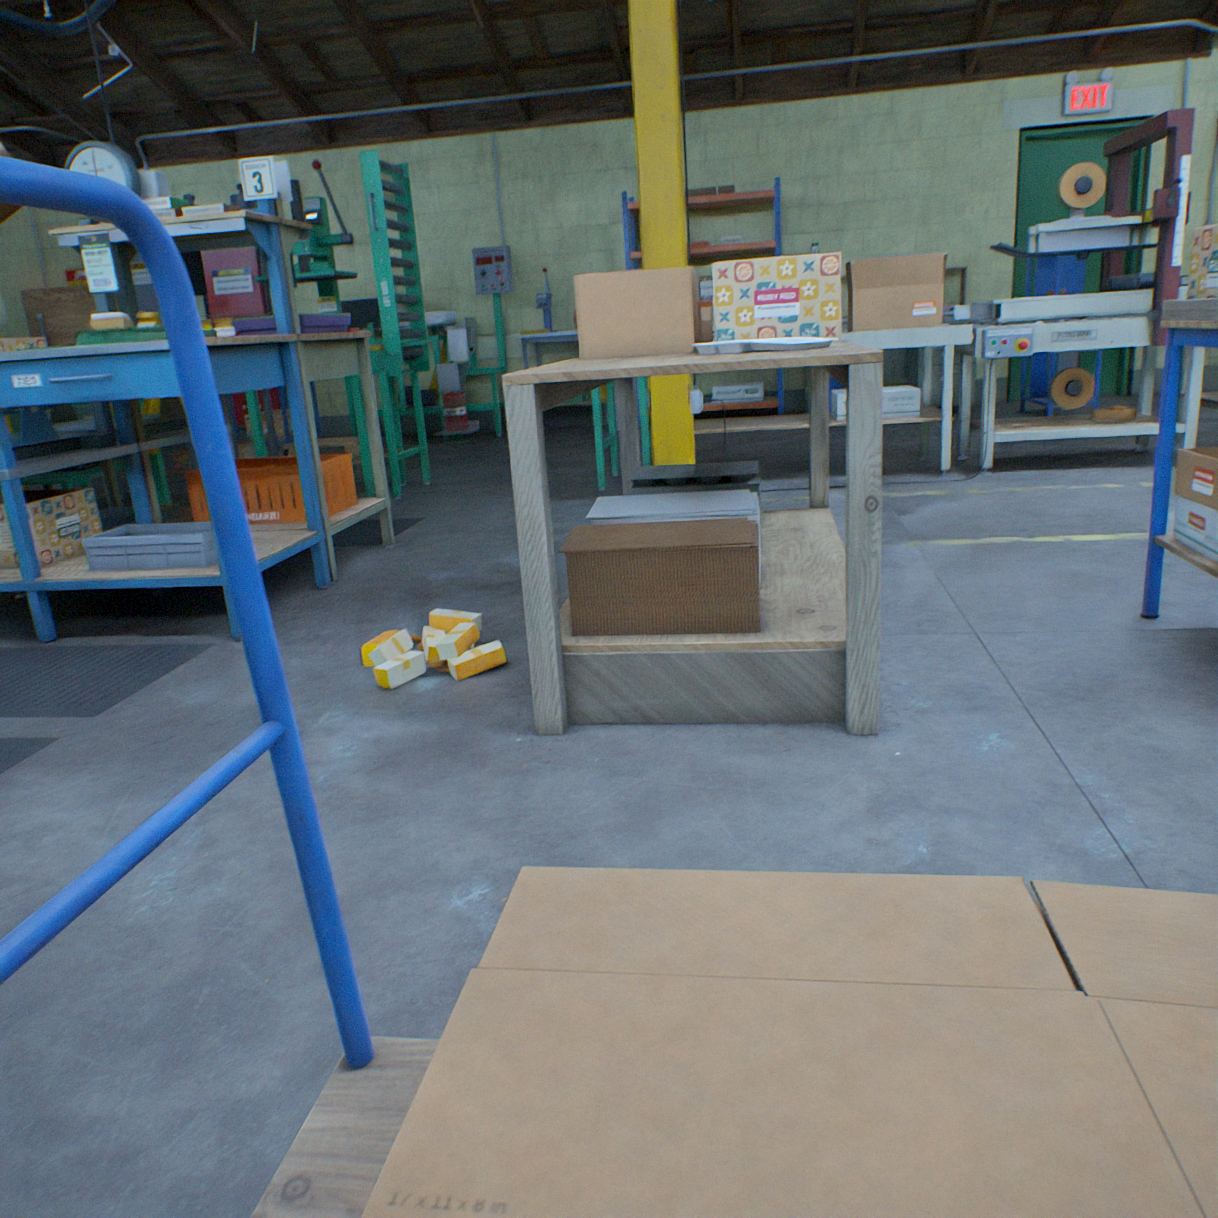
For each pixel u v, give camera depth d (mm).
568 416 8561
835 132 7615
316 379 3463
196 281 3487
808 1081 582
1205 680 2104
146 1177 1017
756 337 2354
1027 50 7290
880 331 4615
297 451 3294
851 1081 580
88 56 7331
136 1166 1032
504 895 1483
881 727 1982
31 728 2304
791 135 7666
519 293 8323
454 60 7456
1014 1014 625
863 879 787
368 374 3835
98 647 2900
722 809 1696
